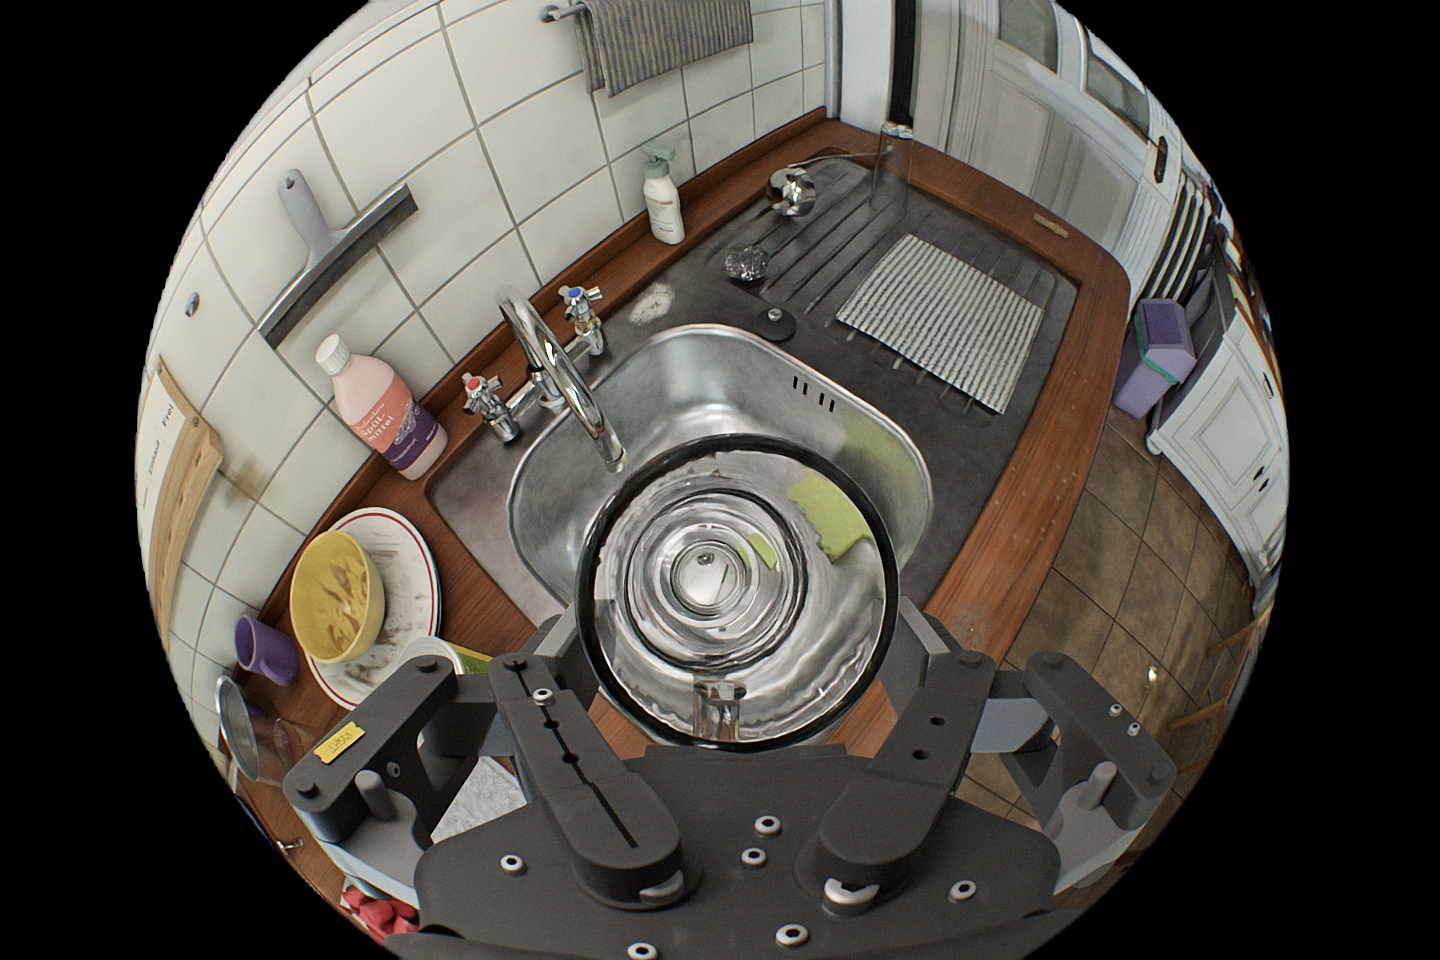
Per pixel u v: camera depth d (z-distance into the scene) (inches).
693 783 2.54
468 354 24.04
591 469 27.69
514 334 20.45
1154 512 53.42
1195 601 46.01
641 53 17.06
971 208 28.74
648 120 23.20
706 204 29.63
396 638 18.72
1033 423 21.33
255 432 15.09
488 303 23.22
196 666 12.85
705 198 29.95
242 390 13.56
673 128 24.89
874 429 23.46
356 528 20.76
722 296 26.66
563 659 4.03
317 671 17.50
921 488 21.54
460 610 19.74
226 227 8.63
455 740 3.42
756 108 28.49
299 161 10.35
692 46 18.55
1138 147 28.21
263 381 14.48
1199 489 49.80
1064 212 48.21
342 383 16.57
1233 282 26.75
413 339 20.70
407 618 19.07
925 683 3.91
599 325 23.87
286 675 17.44
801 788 2.46
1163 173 26.54
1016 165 51.09
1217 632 42.12
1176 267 43.58
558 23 14.90
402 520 20.51
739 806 2.34
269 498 17.15
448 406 24.45
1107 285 25.27
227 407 13.06
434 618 18.45
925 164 31.10
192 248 6.83
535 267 24.25
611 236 26.91
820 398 26.58
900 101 30.25
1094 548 52.91
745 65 24.88
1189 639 43.79
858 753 16.25
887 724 16.61
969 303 25.42
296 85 6.84
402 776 2.51
